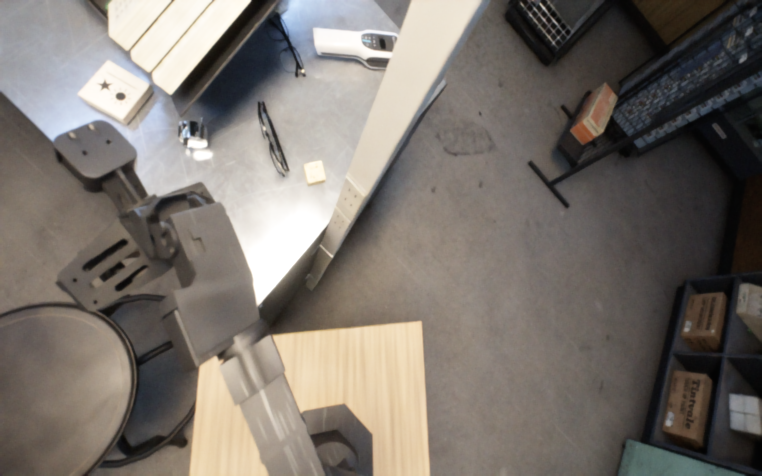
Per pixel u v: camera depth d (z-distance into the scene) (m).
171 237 0.293
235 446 0.644
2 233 1.258
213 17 0.501
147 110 0.661
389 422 0.759
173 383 1.342
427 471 0.764
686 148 3.198
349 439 0.712
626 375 2.244
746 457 1.881
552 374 2.026
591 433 2.030
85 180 0.310
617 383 2.199
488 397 1.835
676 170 3.046
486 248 2.063
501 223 2.153
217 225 0.315
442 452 1.673
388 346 0.798
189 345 0.273
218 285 0.299
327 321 1.616
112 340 0.751
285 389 0.318
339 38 0.800
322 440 0.648
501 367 1.908
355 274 1.721
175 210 0.335
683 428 2.010
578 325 2.191
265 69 0.773
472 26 0.237
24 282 1.249
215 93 0.718
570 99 2.716
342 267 1.705
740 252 2.857
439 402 1.727
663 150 3.044
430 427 1.680
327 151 0.782
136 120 0.650
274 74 0.778
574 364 2.105
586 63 2.916
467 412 1.770
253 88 0.752
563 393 2.023
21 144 1.341
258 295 0.657
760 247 2.744
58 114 0.605
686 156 3.165
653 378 2.330
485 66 2.438
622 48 3.193
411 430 0.772
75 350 0.724
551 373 2.025
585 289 2.289
